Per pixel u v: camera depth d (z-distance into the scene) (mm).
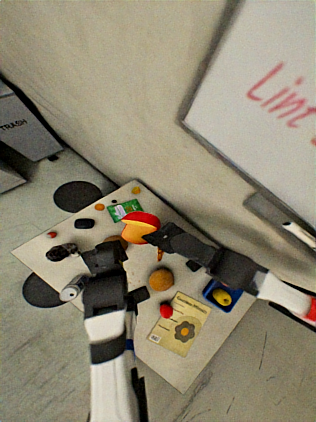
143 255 633
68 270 563
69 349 1052
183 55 180
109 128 488
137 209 651
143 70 233
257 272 242
